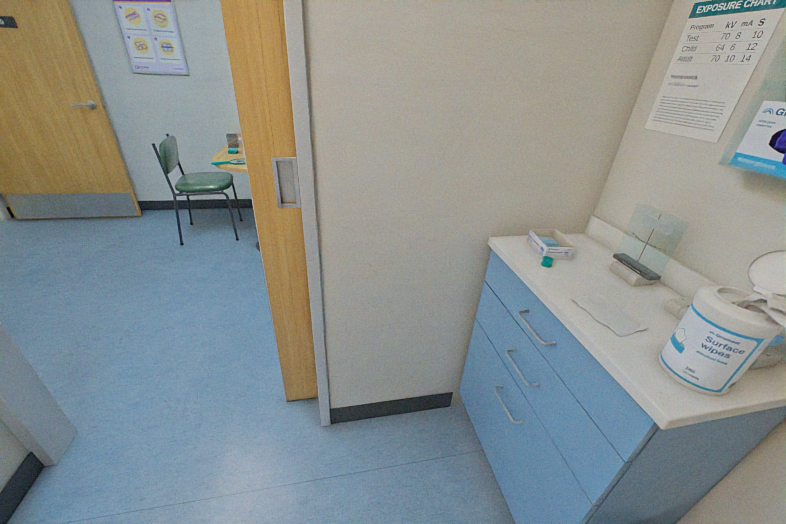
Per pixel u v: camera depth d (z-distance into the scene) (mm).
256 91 908
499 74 882
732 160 710
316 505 1199
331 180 937
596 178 1106
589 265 999
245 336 1912
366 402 1457
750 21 719
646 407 594
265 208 1075
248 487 1238
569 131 1003
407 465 1338
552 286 888
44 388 1233
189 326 1958
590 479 744
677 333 625
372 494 1240
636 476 694
